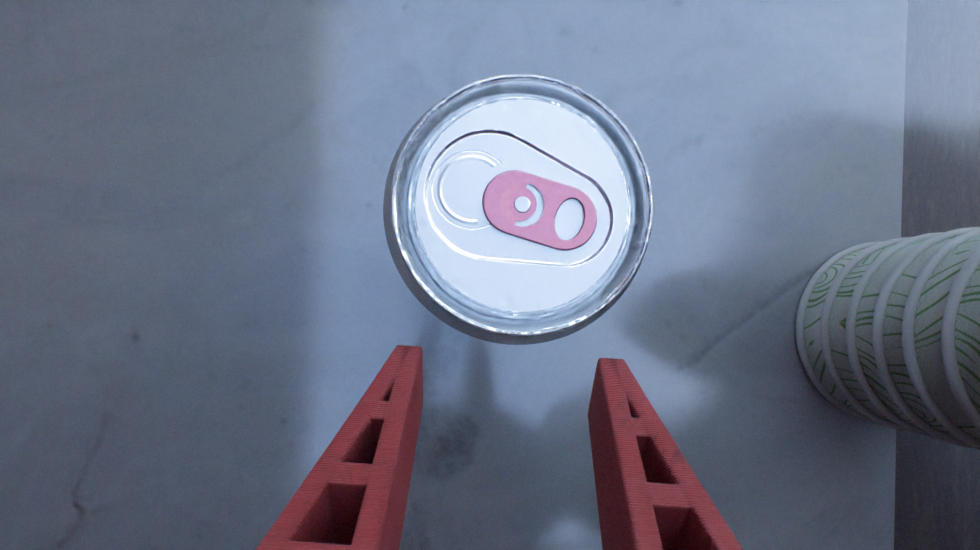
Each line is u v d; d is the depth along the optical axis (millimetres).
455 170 126
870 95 284
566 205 127
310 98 270
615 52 279
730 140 279
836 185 281
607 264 126
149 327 261
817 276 274
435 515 264
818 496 273
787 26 284
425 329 268
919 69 289
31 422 257
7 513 254
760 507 271
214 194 266
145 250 263
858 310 239
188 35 269
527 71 276
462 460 265
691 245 276
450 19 276
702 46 281
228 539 259
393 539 78
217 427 261
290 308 265
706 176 278
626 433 84
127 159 265
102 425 258
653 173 277
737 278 276
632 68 279
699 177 278
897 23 287
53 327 259
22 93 264
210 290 264
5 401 257
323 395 264
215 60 269
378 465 77
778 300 277
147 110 266
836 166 281
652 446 83
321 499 74
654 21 281
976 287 190
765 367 275
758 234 278
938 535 278
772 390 274
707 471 271
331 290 266
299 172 268
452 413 266
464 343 268
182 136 267
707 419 272
